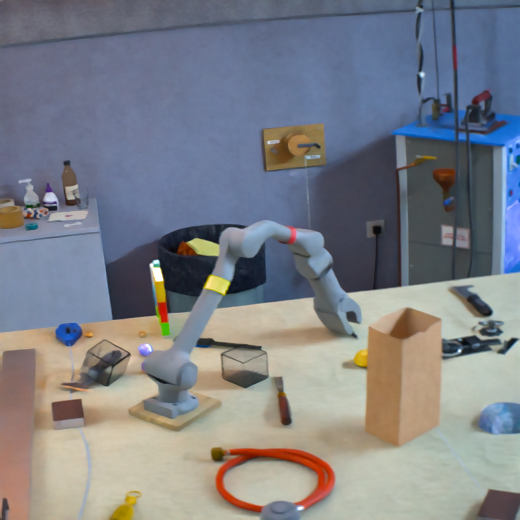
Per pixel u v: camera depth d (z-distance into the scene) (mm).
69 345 2702
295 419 2209
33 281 3996
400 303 2740
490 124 3686
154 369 2265
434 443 2031
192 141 4231
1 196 4298
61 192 4301
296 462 2030
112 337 2745
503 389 2203
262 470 2026
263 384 2387
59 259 3963
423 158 3757
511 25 4056
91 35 3986
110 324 2831
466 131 3571
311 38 4067
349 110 4196
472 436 2032
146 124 4195
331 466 2006
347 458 2026
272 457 2069
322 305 2538
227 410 2287
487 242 3713
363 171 4308
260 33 4053
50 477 2096
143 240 4401
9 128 4180
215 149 4248
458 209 3749
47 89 4120
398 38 4074
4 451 2180
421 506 1823
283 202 4353
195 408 2280
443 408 2163
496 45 4092
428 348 1993
